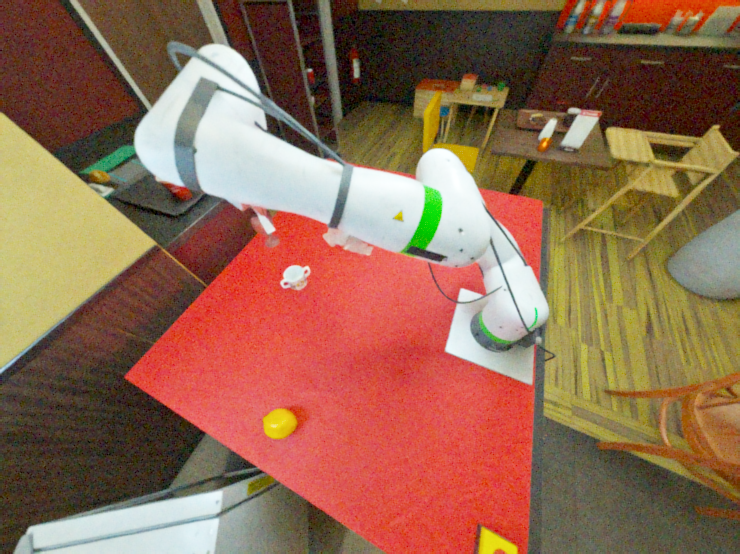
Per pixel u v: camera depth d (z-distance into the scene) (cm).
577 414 135.0
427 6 289.8
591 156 150.4
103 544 55.0
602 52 228.7
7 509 70.0
